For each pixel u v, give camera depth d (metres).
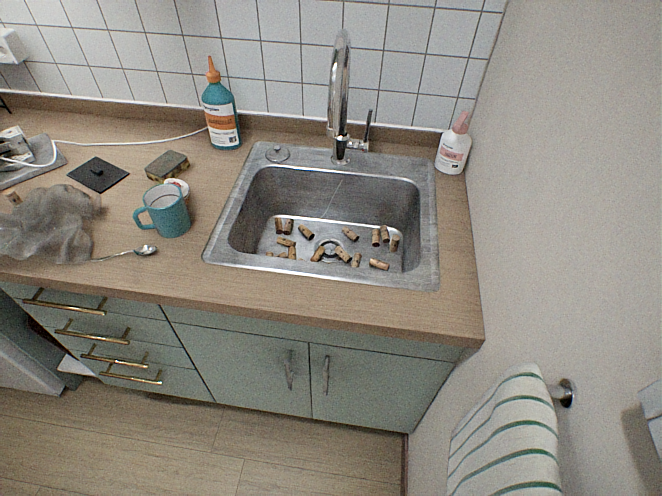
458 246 0.857
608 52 0.430
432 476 0.970
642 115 0.363
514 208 0.655
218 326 0.908
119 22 0.963
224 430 1.437
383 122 1.068
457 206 0.940
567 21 0.538
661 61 0.345
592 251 0.417
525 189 0.618
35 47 1.045
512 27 0.774
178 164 0.978
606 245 0.394
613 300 0.373
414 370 0.933
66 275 0.786
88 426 1.434
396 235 1.038
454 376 0.891
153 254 0.826
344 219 1.127
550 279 0.502
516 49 0.735
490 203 0.786
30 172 0.972
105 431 1.424
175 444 1.401
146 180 0.982
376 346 0.869
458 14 0.844
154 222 0.826
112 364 1.199
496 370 0.645
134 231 0.868
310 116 1.087
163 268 0.802
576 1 0.518
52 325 1.055
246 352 0.995
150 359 1.134
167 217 0.807
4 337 1.184
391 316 0.739
